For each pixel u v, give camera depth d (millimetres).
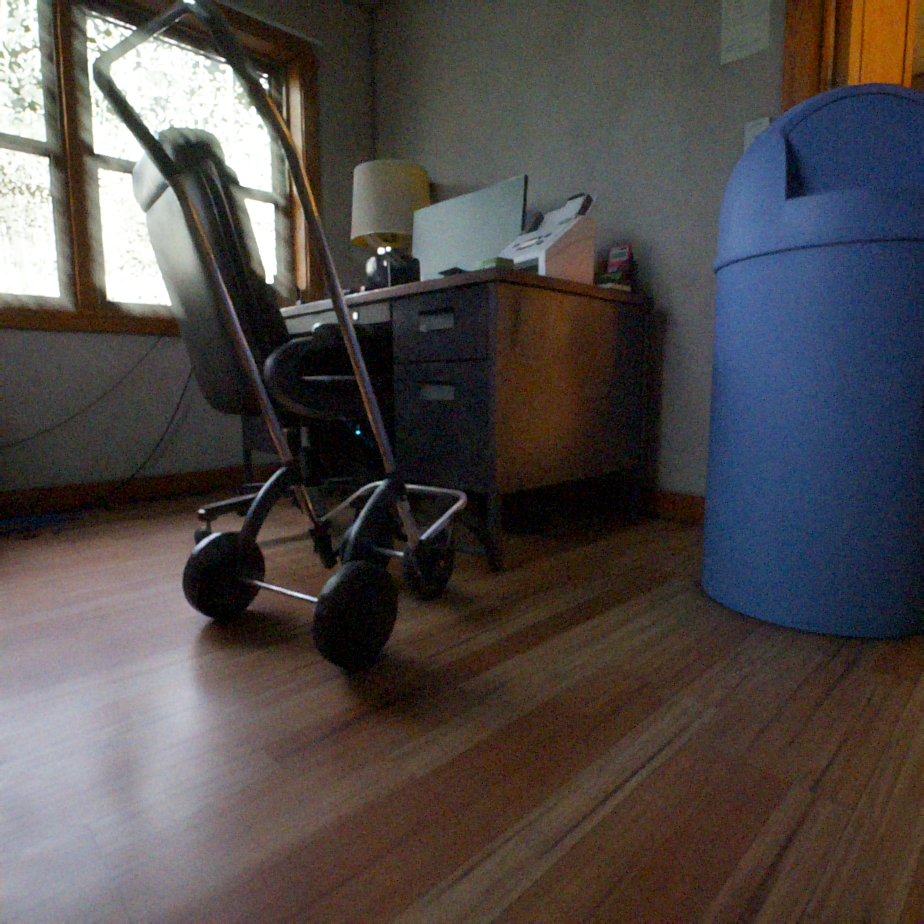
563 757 751
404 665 1001
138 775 717
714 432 1283
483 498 2070
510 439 1485
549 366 1567
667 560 1578
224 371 1618
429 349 1590
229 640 1099
